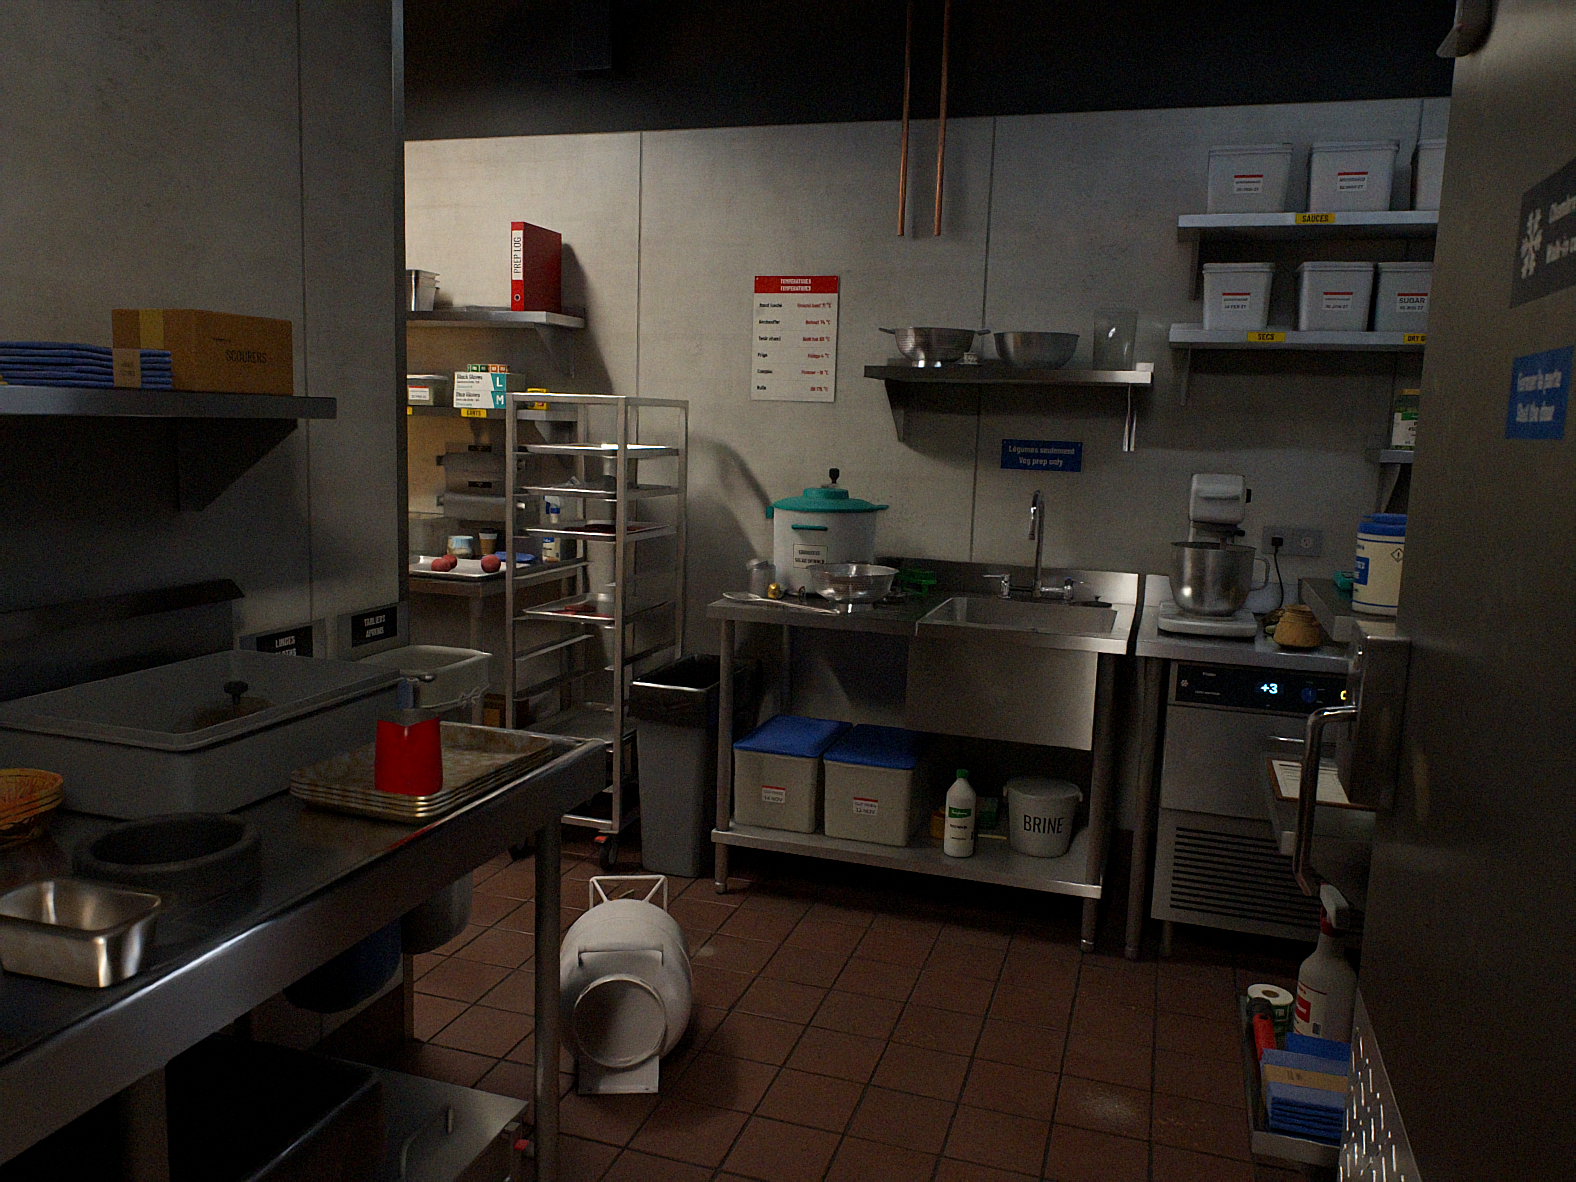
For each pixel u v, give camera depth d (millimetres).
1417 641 1353
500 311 4081
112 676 1872
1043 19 3700
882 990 3083
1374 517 1590
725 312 4131
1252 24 3526
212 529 2080
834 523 3668
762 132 4014
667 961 2604
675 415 4234
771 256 4056
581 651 4298
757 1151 2390
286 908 1233
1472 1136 991
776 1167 2341
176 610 1984
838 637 4149
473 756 1832
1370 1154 1381
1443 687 1213
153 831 1451
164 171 1927
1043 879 3346
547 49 4212
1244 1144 2469
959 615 3851
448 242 4425
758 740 3737
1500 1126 919
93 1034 1006
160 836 1456
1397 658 1385
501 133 4306
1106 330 3756
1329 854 1611
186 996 1102
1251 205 3356
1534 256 1008
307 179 2239
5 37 1656
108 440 1864
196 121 1981
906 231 3908
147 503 1944
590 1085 2587
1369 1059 1430
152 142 1901
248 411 1780
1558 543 889
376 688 1869
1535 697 915
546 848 1875
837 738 3797
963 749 4062
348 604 2442
